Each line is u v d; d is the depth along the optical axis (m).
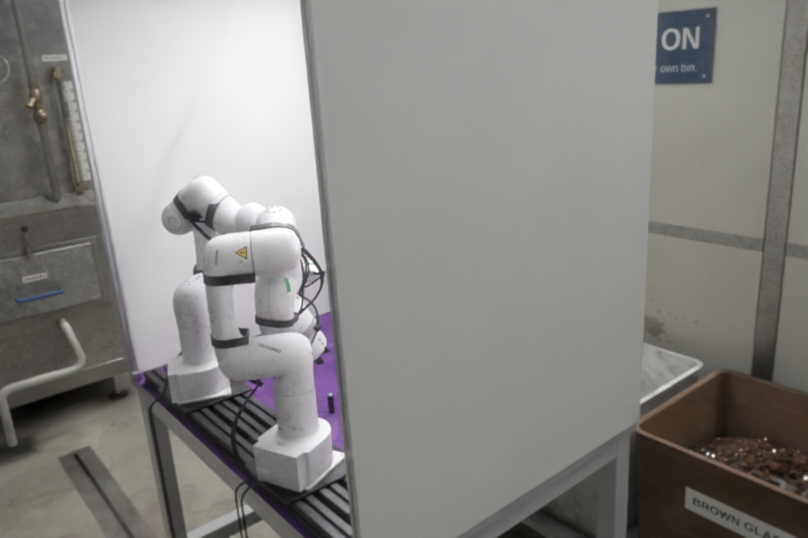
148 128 1.848
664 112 2.054
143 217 1.884
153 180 1.883
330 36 0.864
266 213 1.301
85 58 1.718
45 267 3.126
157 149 1.873
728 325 2.052
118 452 3.056
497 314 1.169
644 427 1.756
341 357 0.981
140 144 1.842
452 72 1.003
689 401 1.887
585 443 1.424
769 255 1.909
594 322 1.360
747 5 1.804
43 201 3.089
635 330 1.465
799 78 1.747
